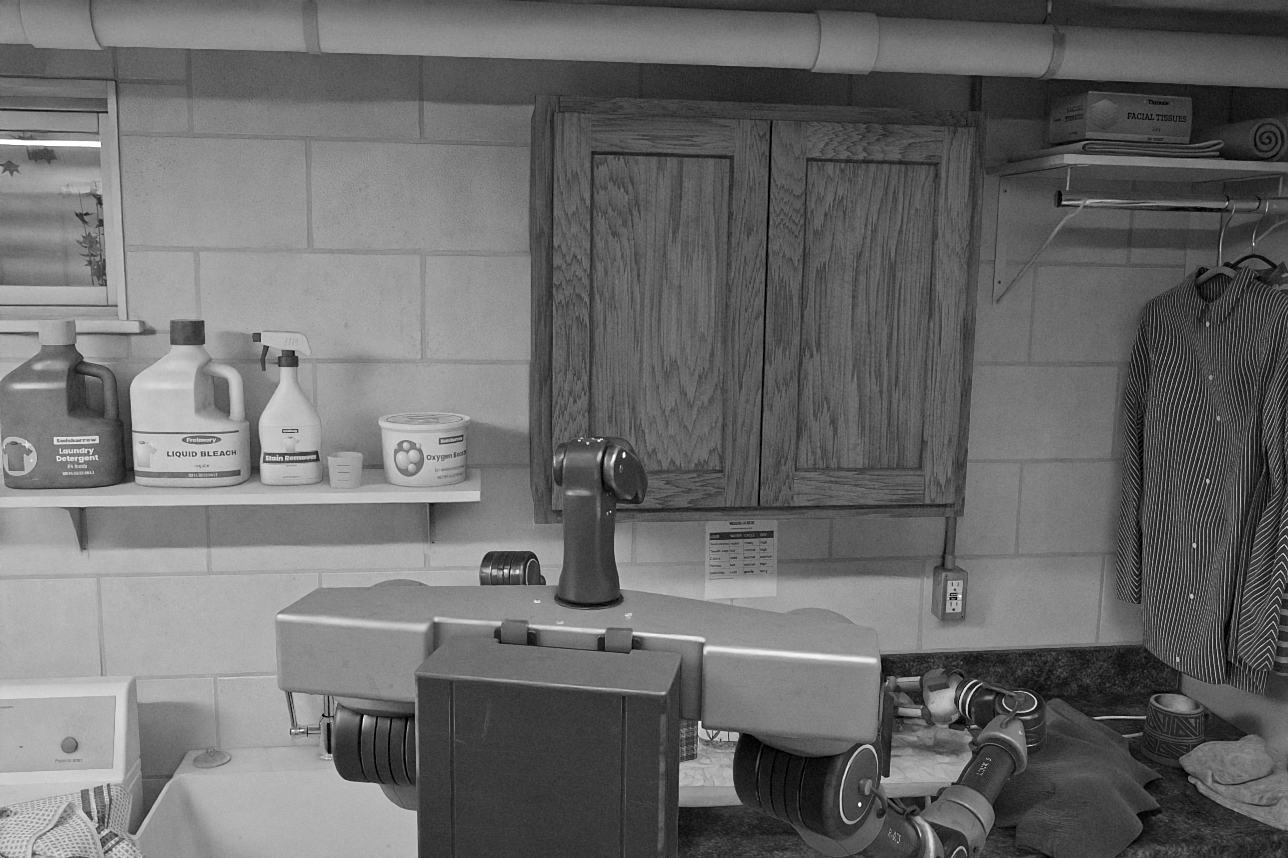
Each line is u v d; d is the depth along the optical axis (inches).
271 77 78.21
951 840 53.52
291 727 83.08
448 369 83.07
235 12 61.96
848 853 45.98
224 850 80.99
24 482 73.59
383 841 82.62
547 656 38.34
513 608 42.02
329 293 81.02
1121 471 92.20
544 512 73.48
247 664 84.28
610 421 72.73
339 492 74.81
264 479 76.36
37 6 60.26
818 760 42.29
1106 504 92.46
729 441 73.71
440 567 85.35
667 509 74.65
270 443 75.93
